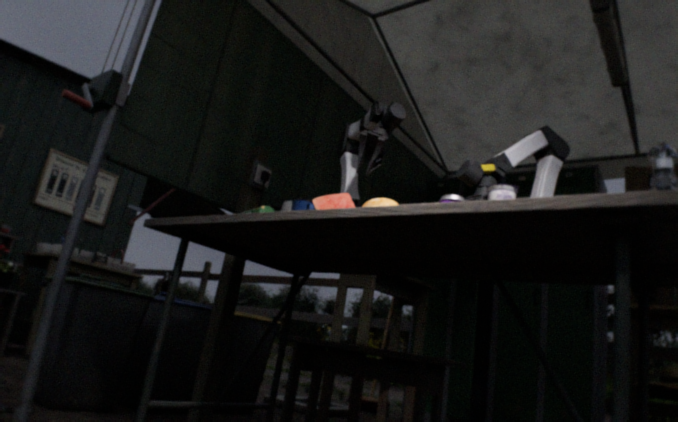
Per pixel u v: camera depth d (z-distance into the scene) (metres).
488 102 3.480
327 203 1.335
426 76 3.517
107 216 4.511
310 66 2.759
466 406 2.882
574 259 1.201
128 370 2.311
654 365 8.358
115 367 2.056
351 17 3.160
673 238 0.935
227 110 2.239
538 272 1.401
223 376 2.554
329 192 2.860
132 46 1.801
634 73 2.960
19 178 3.884
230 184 2.240
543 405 2.778
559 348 2.832
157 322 2.275
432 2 3.078
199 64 2.119
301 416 2.917
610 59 2.321
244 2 2.355
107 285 2.062
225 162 2.219
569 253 1.154
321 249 1.572
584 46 2.931
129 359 2.329
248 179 2.143
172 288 1.545
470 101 3.537
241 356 2.634
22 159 3.909
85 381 1.954
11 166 3.835
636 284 1.256
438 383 1.896
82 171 4.318
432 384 1.845
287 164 2.564
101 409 2.003
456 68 3.364
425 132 3.985
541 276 1.447
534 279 1.504
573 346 2.793
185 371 2.350
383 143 1.428
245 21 2.356
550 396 2.773
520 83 3.262
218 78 2.204
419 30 3.255
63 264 1.557
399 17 3.242
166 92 1.980
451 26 3.146
